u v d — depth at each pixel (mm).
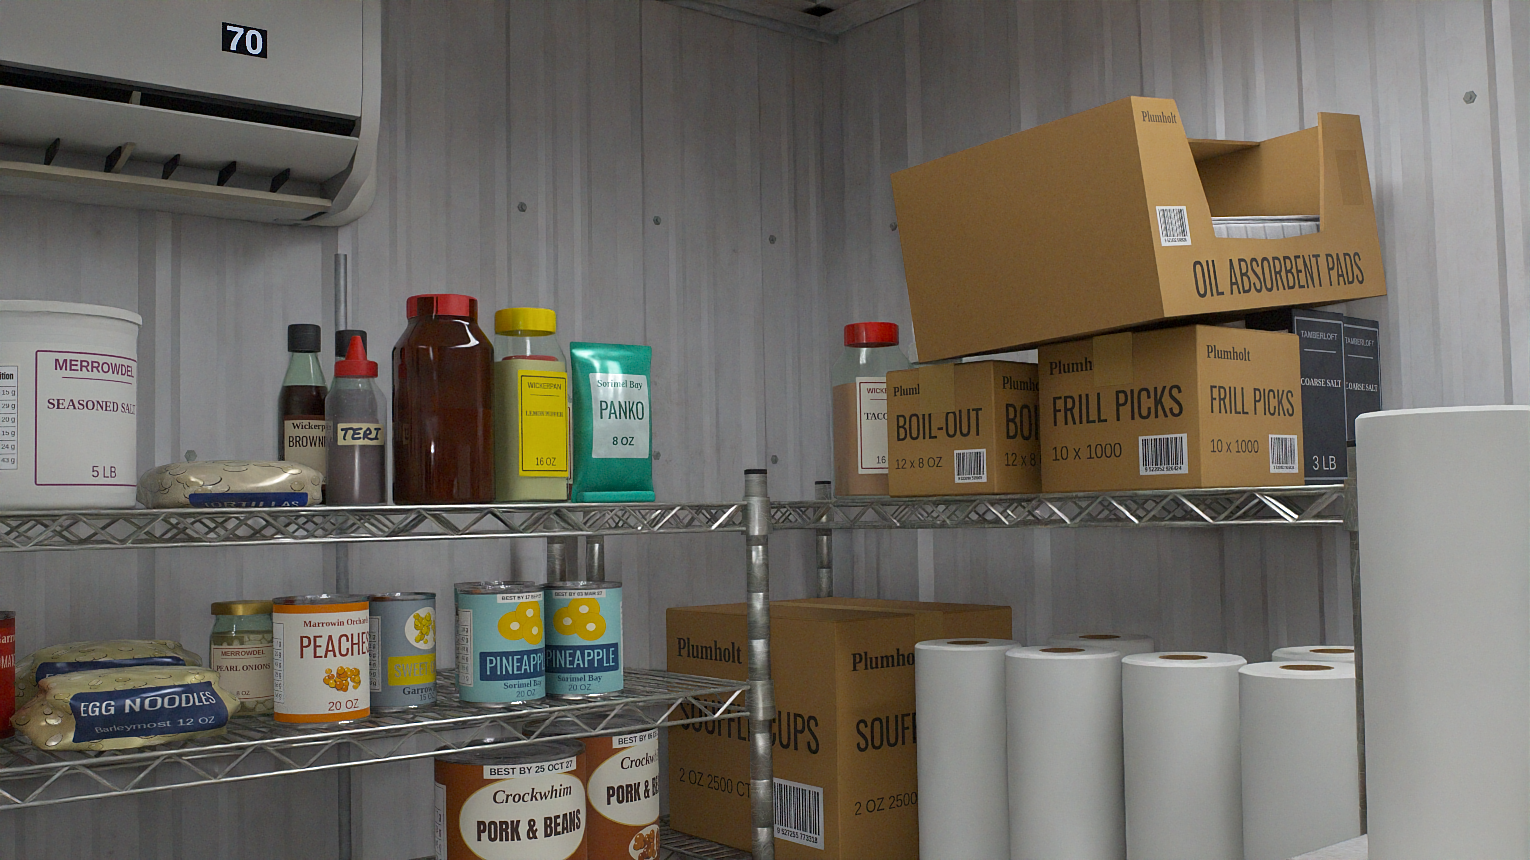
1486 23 1564
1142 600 1911
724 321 2270
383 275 1913
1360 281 1539
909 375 1553
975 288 1446
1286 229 1470
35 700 1213
